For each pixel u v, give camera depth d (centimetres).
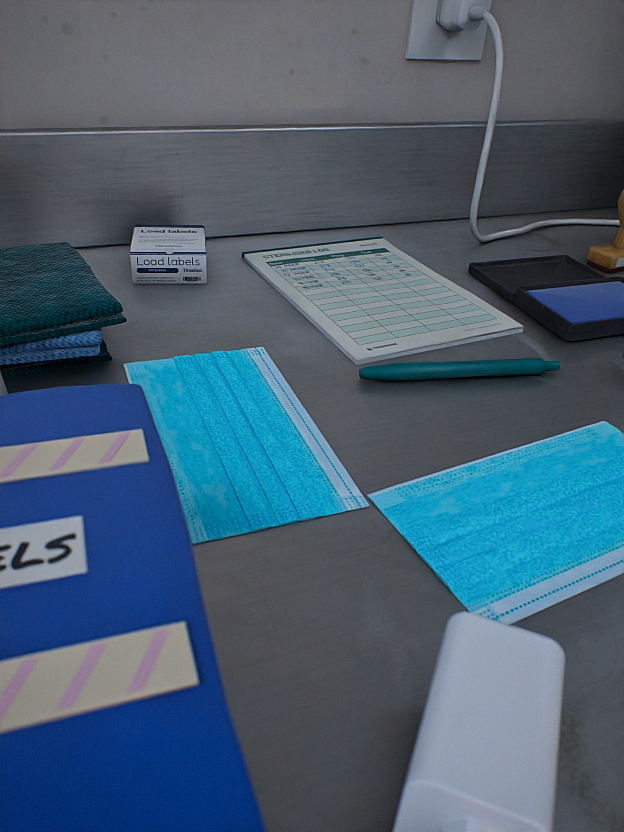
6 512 21.2
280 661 26.5
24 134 54.9
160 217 62.6
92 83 56.2
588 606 29.8
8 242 58.7
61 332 41.6
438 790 17.3
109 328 48.8
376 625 28.3
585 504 35.3
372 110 66.6
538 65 71.0
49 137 55.7
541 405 43.7
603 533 33.7
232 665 26.2
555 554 32.3
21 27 52.3
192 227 59.0
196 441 38.0
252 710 24.7
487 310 54.3
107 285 55.0
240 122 62.4
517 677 20.0
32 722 15.4
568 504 35.2
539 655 20.7
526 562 31.7
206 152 61.1
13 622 17.8
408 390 44.2
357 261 61.9
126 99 57.8
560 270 63.4
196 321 50.6
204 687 16.7
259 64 60.4
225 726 15.9
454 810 17.5
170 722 15.9
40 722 15.5
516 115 73.1
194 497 34.1
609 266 64.0
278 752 23.5
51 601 18.4
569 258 64.9
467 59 67.1
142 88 57.8
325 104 64.6
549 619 29.1
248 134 61.7
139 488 22.5
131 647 17.2
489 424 41.4
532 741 18.4
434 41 64.9
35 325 40.8
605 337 52.7
